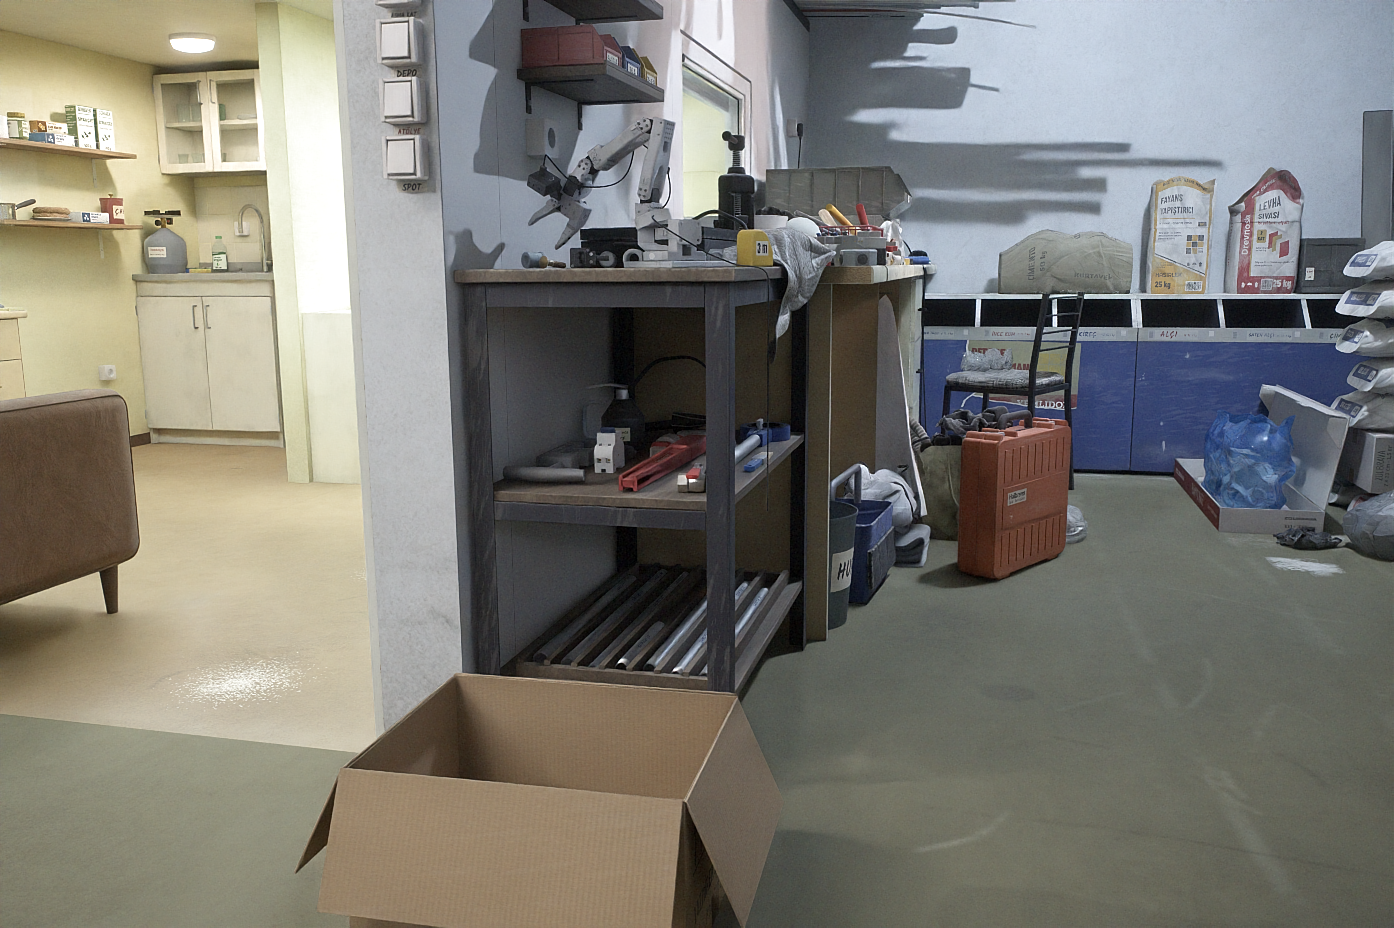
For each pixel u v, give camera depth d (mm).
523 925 1393
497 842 1428
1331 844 1815
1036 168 5251
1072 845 1818
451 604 2024
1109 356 4898
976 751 2171
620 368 2775
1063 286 5081
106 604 3077
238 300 5795
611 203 2731
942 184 5366
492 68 2067
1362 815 1909
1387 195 4821
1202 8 4974
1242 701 2407
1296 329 4698
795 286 2284
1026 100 5213
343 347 4808
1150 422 4902
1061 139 5204
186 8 4706
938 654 2711
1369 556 3576
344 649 2779
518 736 1833
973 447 3288
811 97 5447
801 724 2305
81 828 1899
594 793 1420
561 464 2136
